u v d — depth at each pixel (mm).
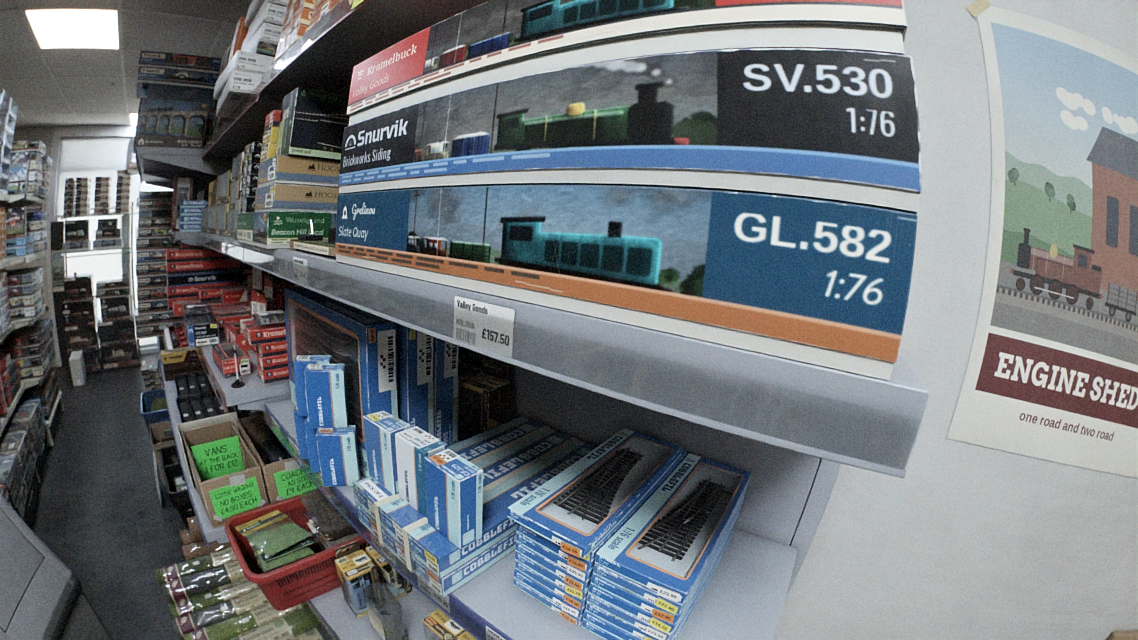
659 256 215
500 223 278
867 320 157
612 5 212
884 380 154
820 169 162
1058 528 257
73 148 2107
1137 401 177
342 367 575
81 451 1451
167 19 1145
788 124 168
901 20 124
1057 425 281
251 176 727
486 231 286
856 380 159
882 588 437
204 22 1301
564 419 733
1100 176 211
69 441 1464
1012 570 300
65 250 2092
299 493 876
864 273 156
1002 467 336
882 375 154
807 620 509
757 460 536
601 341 238
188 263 1292
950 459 389
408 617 721
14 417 936
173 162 1128
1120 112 158
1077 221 251
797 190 171
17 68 728
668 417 615
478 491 413
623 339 229
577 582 373
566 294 252
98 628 400
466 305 299
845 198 158
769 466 526
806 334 174
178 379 1349
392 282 360
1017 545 303
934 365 406
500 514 476
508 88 264
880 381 154
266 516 760
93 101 1718
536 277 264
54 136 1857
